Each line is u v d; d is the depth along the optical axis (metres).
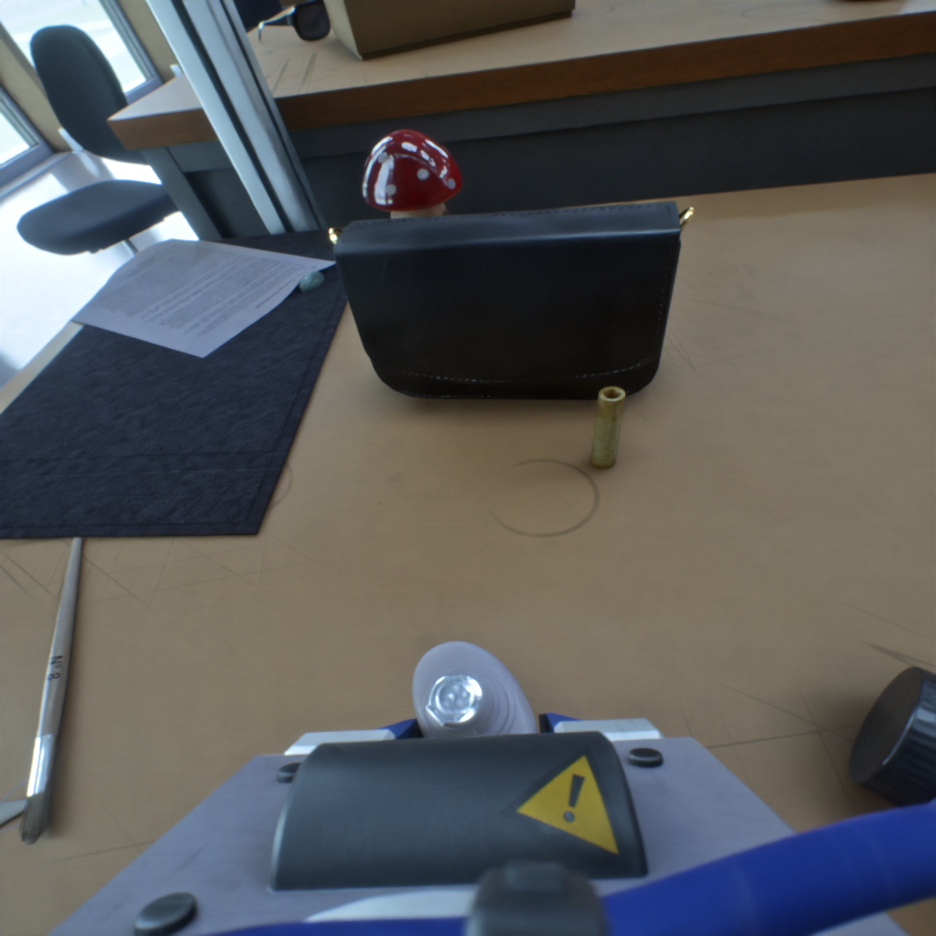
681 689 0.258
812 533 0.304
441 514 0.347
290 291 0.556
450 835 0.066
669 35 0.582
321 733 0.125
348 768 0.075
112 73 1.354
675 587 0.293
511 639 0.285
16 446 0.446
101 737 0.277
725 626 0.275
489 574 0.313
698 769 0.092
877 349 0.398
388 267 0.324
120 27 4.613
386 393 0.437
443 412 0.413
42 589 0.347
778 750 0.236
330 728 0.266
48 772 0.263
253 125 0.581
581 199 0.733
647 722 0.121
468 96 0.607
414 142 0.473
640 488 0.340
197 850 0.074
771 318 0.439
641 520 0.324
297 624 0.307
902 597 0.274
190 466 0.402
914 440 0.339
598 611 0.289
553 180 0.712
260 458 0.398
